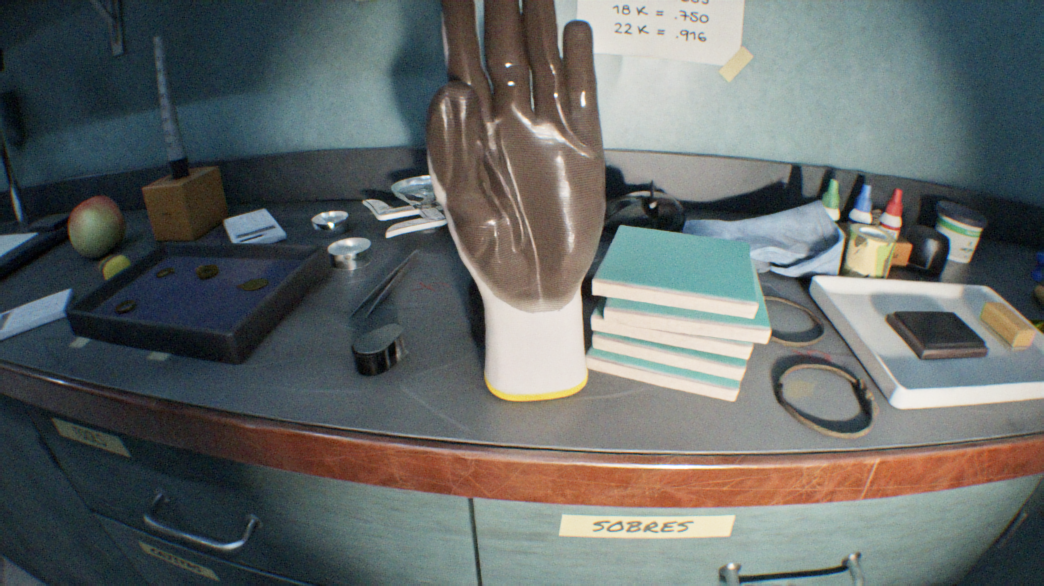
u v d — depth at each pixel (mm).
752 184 597
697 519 309
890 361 319
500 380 305
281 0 562
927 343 314
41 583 878
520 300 276
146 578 527
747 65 544
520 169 254
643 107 588
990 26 441
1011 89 473
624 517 313
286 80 616
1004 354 312
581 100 242
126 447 365
